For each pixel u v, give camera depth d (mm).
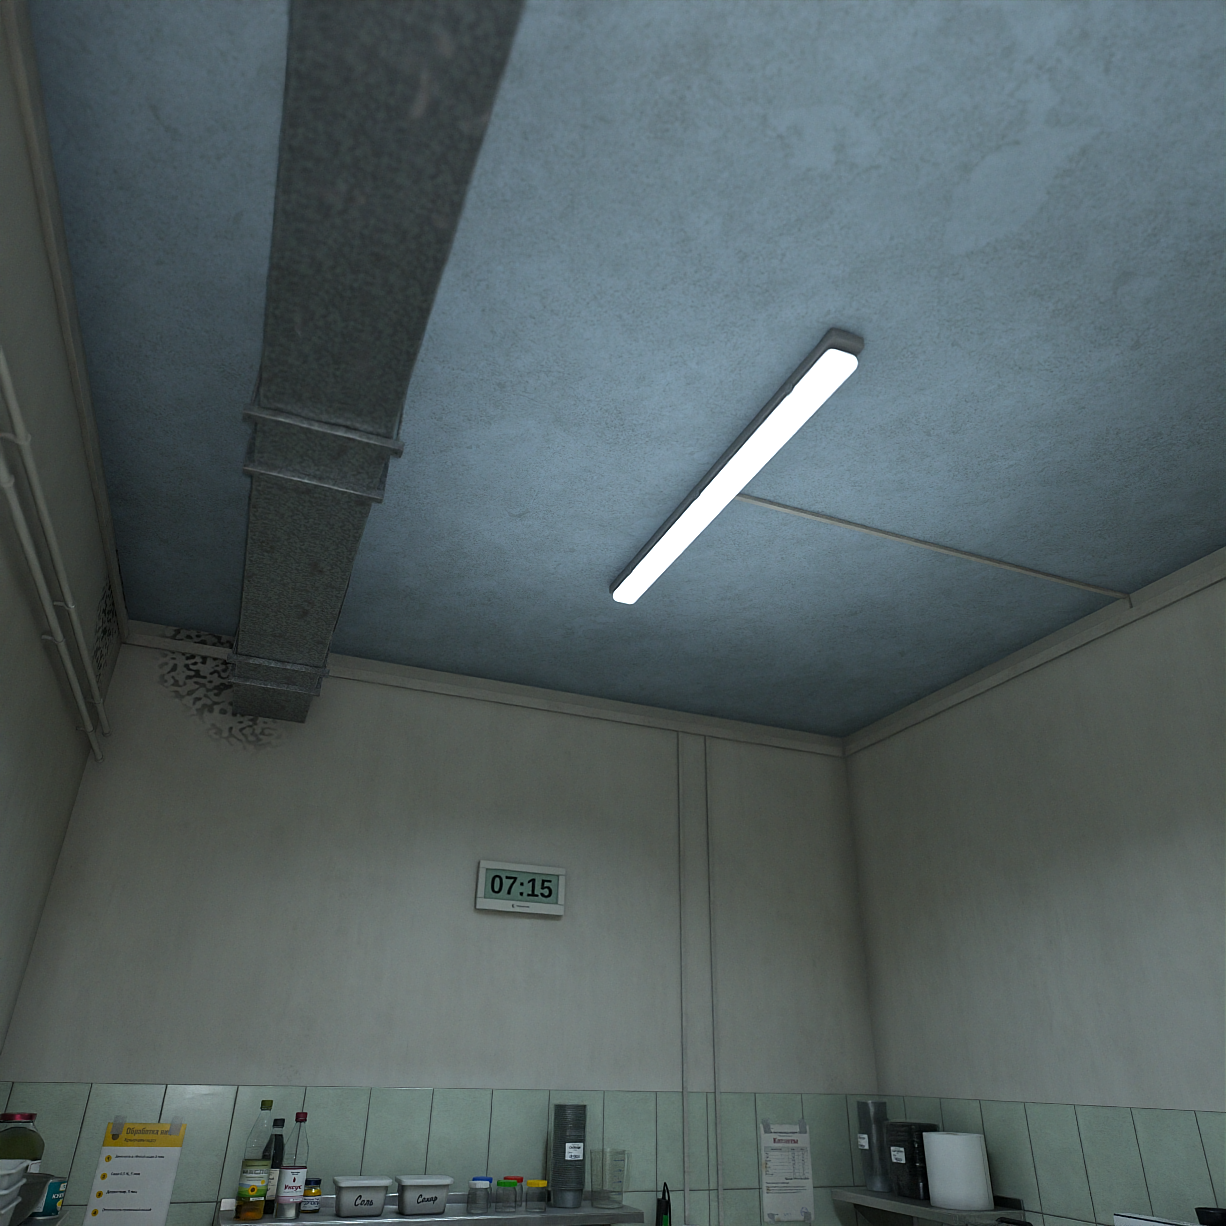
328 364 1592
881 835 3793
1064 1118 2752
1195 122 1464
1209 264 1718
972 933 3229
